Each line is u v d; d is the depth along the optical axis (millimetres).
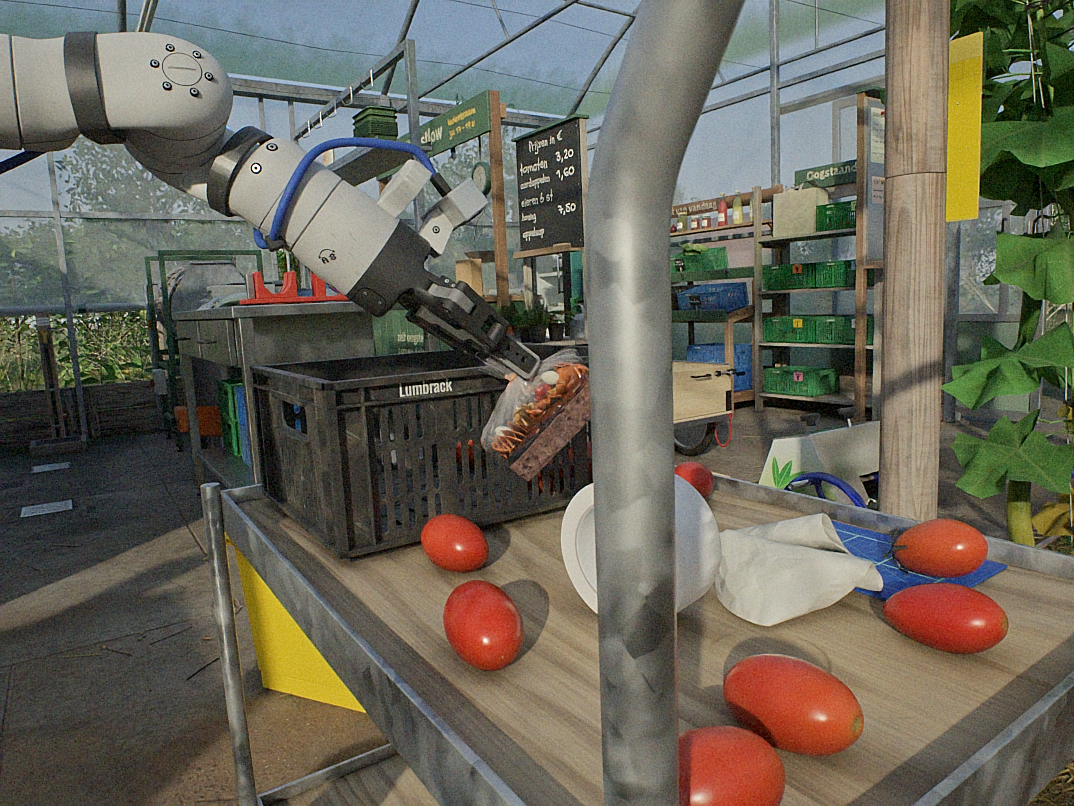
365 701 460
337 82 5893
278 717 1496
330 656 520
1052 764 364
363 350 2514
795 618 504
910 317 961
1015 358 1230
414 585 597
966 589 440
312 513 733
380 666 428
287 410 881
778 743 347
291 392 714
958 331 4419
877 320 4258
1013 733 333
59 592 2241
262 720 1489
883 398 1011
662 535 188
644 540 186
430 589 588
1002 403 4251
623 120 167
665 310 181
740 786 284
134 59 449
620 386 181
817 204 4657
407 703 395
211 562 860
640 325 179
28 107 429
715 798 281
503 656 436
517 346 582
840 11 4723
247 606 1584
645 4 158
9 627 1987
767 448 3894
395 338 5557
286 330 2358
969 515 2604
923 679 416
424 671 454
